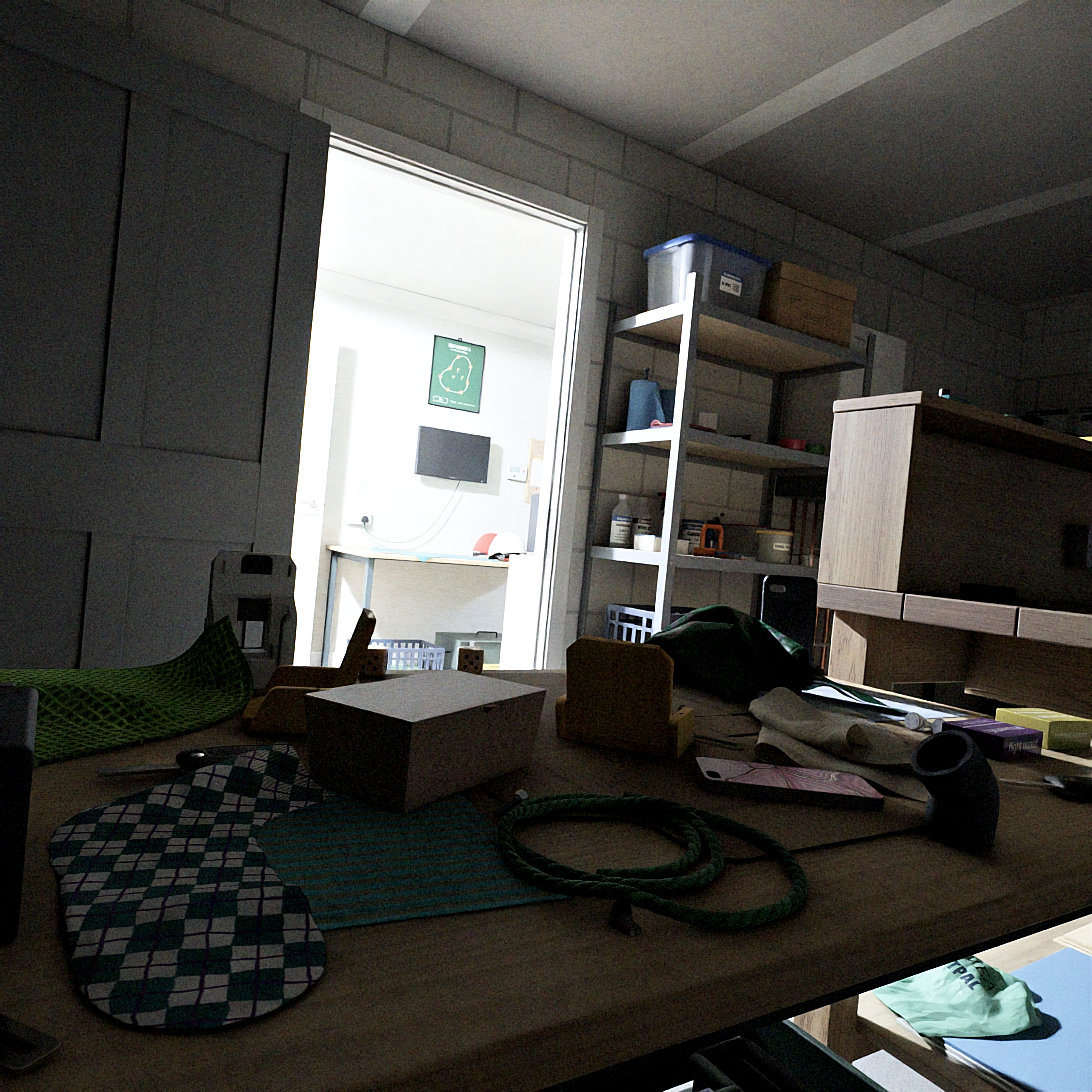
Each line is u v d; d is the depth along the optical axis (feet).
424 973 0.995
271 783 1.548
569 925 1.155
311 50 7.440
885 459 3.981
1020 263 11.994
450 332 17.260
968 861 1.574
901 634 4.447
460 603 17.772
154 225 6.434
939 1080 3.836
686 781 1.903
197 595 6.882
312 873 1.235
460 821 1.518
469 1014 0.919
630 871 1.309
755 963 1.098
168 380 6.616
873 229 11.296
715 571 10.523
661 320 8.931
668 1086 3.457
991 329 13.540
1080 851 1.699
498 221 12.312
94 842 1.261
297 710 1.984
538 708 1.886
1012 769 2.389
